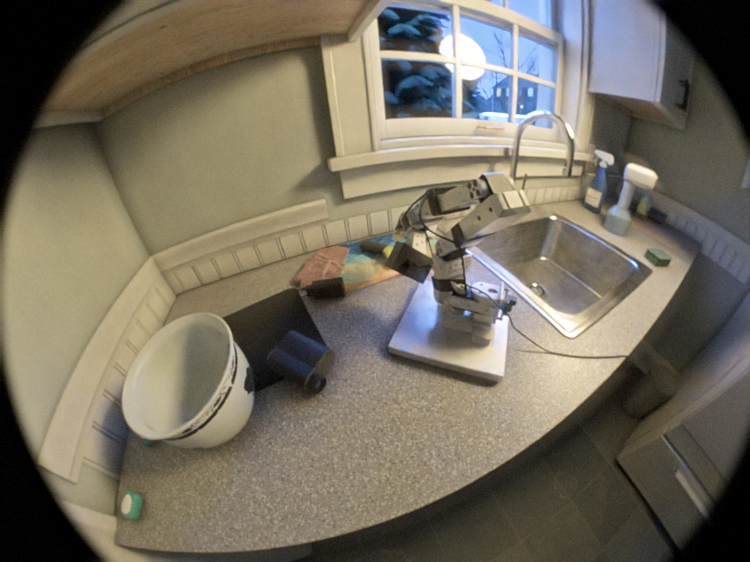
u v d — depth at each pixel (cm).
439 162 60.6
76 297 21.1
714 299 56.6
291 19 23.4
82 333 21.2
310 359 32.4
